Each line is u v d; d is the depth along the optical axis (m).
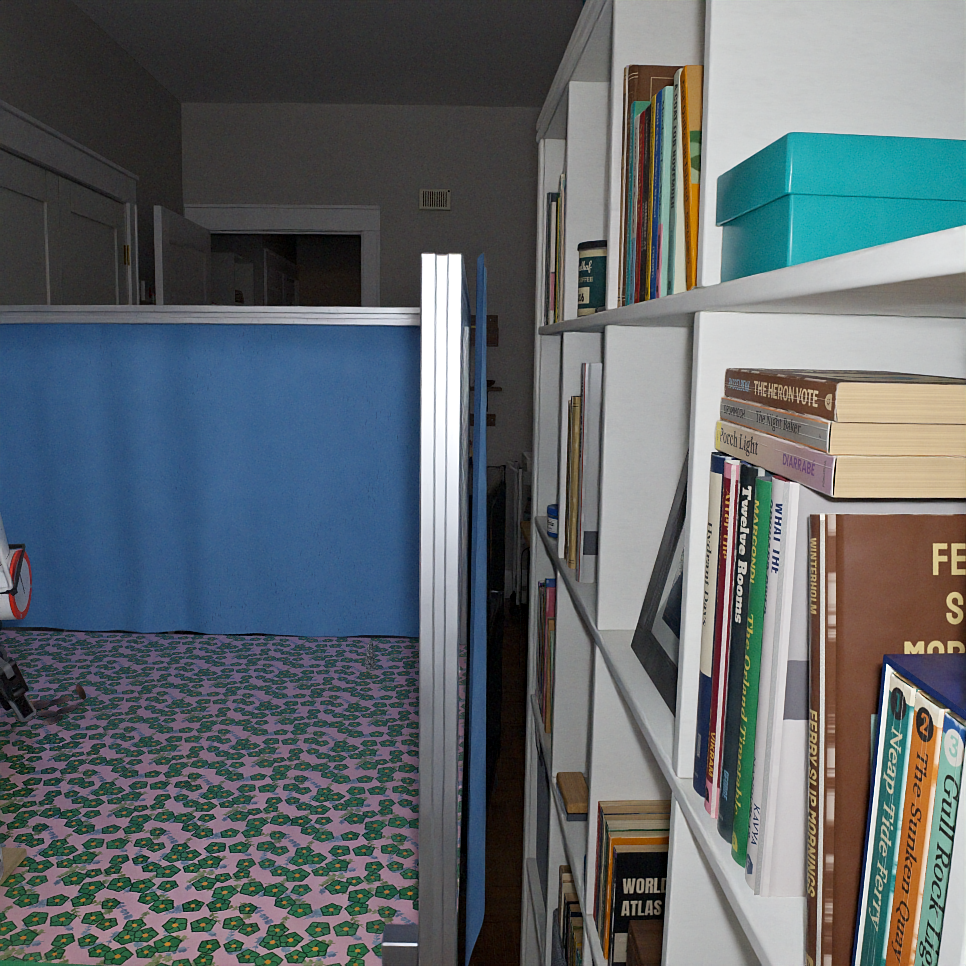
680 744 0.641
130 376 1.497
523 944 1.812
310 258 8.422
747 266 0.525
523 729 3.331
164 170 4.441
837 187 0.454
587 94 1.247
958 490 0.427
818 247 0.462
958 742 0.304
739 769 0.533
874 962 0.358
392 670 1.397
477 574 0.727
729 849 0.551
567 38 3.675
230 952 0.728
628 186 0.882
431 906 0.698
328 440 1.515
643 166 0.810
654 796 1.022
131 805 0.965
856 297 0.431
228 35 3.666
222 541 1.538
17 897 0.792
